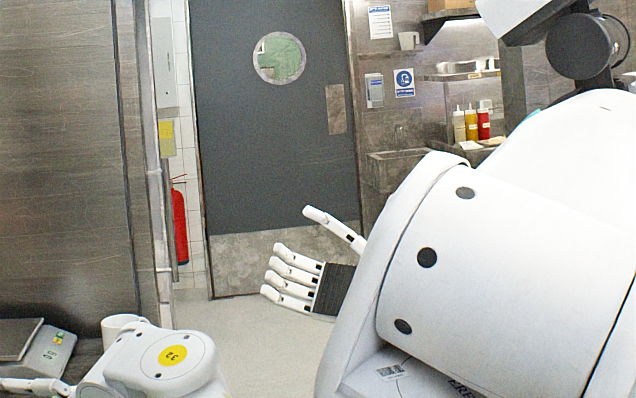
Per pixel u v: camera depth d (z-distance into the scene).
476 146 4.097
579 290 0.291
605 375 0.269
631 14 2.447
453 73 4.438
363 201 4.593
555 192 0.353
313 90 4.663
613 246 0.306
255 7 4.668
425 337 0.322
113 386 0.650
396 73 4.703
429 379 0.347
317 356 3.432
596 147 0.376
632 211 0.340
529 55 2.388
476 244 0.318
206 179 4.533
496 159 0.381
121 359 0.657
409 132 4.667
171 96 4.392
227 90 4.599
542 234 0.315
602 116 0.394
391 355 0.362
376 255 0.333
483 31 4.799
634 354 0.269
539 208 0.331
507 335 0.296
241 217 4.536
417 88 4.712
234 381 3.201
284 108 4.631
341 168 4.638
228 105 4.592
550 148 0.380
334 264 0.950
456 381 0.349
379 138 4.641
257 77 4.629
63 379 1.329
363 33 4.703
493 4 0.514
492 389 0.308
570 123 0.394
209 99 4.581
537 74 2.385
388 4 4.740
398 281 0.328
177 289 4.414
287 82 4.644
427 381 0.345
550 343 0.286
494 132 4.458
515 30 0.508
